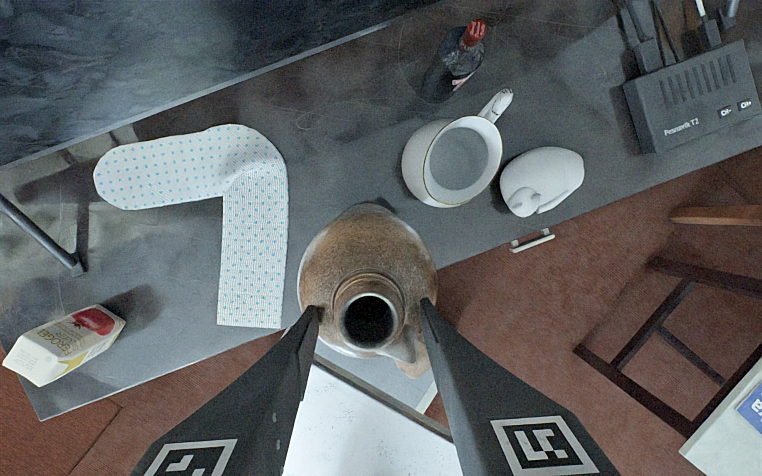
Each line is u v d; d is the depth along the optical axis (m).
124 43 0.252
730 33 0.467
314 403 0.476
